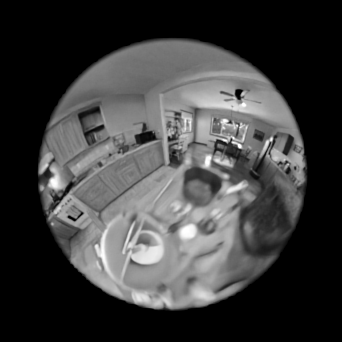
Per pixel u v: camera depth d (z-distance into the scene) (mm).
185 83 551
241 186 289
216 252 125
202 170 415
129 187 1594
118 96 672
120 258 67
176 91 1125
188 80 464
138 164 1494
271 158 843
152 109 1279
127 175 1356
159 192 421
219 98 1103
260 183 1200
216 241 174
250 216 151
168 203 359
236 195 331
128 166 1302
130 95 851
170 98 1620
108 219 892
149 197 394
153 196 399
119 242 108
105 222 822
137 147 1354
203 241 190
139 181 1795
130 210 99
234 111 1675
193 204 324
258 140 1564
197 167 410
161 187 453
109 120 874
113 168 1037
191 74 357
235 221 214
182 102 2057
